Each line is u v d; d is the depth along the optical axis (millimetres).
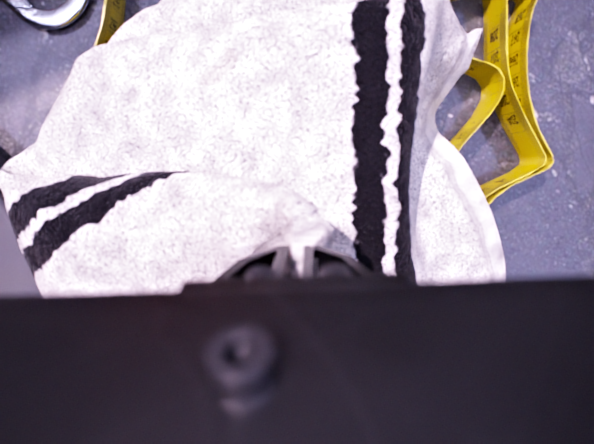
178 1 164
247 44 142
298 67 140
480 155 200
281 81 143
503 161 201
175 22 163
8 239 170
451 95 197
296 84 142
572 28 196
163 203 135
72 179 150
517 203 203
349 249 155
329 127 144
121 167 159
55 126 159
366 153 143
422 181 177
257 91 146
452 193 177
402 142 143
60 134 159
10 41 187
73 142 159
